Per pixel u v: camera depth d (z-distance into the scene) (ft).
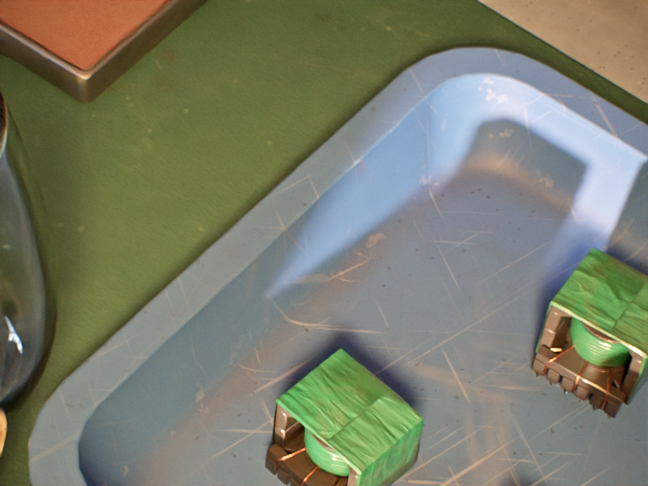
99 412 1.649
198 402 1.747
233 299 1.746
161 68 2.021
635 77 5.505
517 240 1.898
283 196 1.796
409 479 1.722
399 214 1.903
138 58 2.016
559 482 1.729
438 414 1.766
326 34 2.065
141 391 1.684
